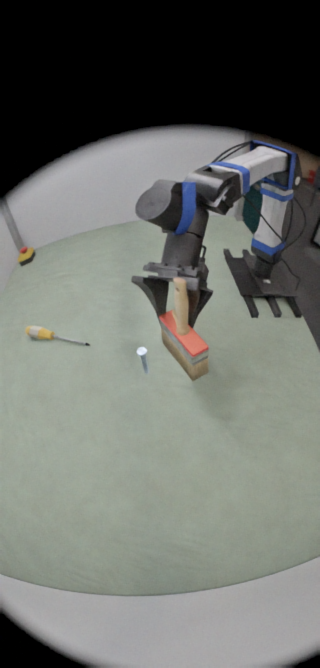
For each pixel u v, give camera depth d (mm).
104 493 461
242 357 583
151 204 219
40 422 511
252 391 551
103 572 396
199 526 444
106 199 699
